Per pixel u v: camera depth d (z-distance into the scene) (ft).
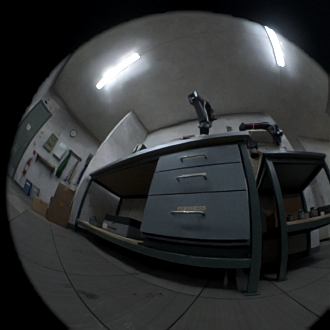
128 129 6.556
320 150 4.679
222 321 0.448
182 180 1.952
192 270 2.413
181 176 1.838
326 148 4.369
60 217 2.293
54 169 4.469
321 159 1.488
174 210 1.740
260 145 4.451
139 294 0.810
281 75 2.476
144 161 2.743
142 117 7.358
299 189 2.895
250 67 2.980
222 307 0.691
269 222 2.562
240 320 0.412
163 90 5.363
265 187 3.284
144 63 3.296
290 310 0.255
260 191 3.484
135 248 1.717
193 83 4.855
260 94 4.508
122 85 4.523
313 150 5.025
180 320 0.480
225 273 2.142
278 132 2.192
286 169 2.312
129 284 0.984
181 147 2.442
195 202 1.686
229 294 1.001
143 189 4.701
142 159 2.825
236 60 2.824
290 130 6.018
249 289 0.923
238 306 0.660
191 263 1.354
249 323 0.336
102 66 2.402
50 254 0.472
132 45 1.666
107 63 2.355
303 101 3.187
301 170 2.155
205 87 5.037
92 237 3.573
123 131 6.153
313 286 0.359
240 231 1.291
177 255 1.465
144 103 6.218
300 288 0.513
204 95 5.588
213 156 1.974
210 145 2.223
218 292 1.100
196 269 2.554
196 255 1.490
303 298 0.295
